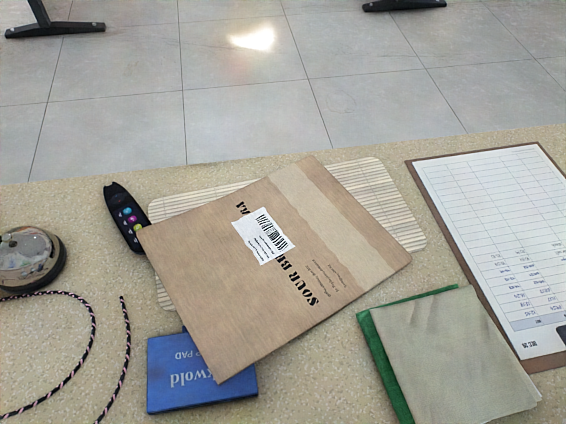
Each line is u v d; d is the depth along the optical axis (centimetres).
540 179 58.9
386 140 170.2
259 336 43.1
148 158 161.6
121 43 209.2
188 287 46.7
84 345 44.0
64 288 48.0
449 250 52.0
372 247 51.3
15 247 45.4
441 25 225.4
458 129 175.0
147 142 166.9
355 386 42.0
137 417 40.0
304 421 40.0
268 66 199.7
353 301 47.6
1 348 43.7
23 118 174.2
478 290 48.4
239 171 59.4
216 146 166.3
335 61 203.2
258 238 51.7
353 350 44.2
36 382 41.7
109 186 55.8
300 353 43.9
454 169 59.8
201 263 48.9
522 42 216.6
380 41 214.7
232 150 165.1
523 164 60.6
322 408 40.7
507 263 50.5
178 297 45.7
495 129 175.4
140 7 231.1
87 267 49.7
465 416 39.4
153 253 48.7
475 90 191.3
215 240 51.1
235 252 50.2
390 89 190.6
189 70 196.6
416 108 182.8
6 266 44.9
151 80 191.4
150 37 213.0
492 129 175.4
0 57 200.1
